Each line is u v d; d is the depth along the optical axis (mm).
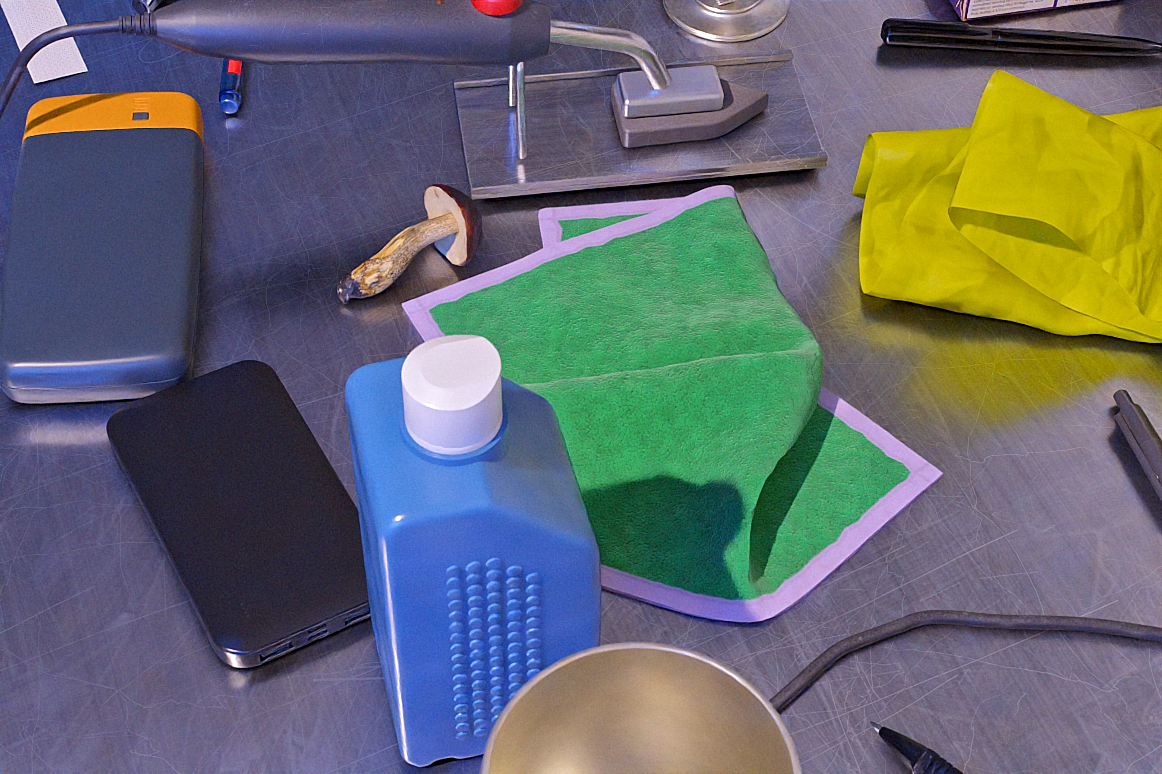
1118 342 812
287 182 869
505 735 488
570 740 516
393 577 588
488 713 659
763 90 901
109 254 801
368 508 594
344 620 713
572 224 850
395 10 812
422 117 898
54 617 716
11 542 738
